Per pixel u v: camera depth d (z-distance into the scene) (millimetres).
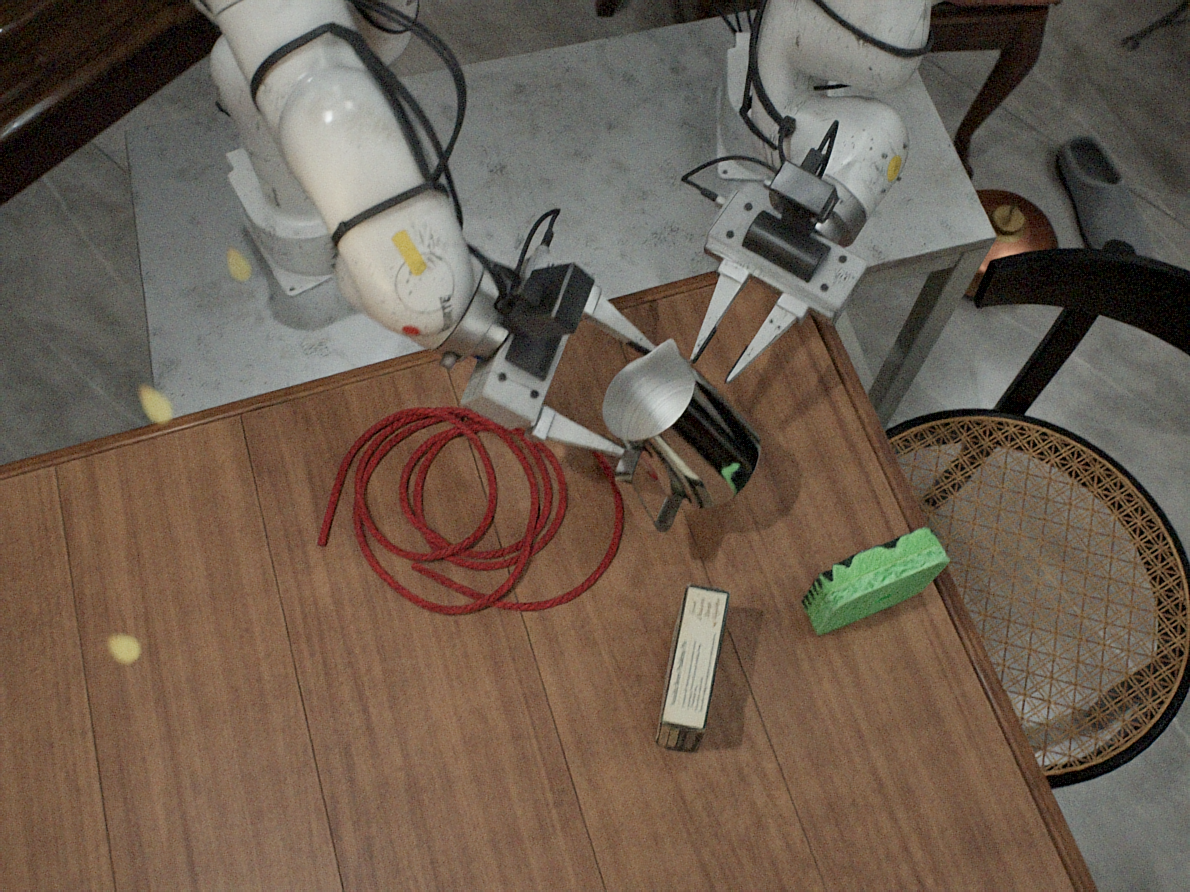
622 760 898
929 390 1883
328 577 956
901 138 874
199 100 2110
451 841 872
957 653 937
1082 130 2109
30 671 921
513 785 889
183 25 2063
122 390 1864
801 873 866
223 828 873
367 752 898
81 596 947
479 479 994
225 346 1145
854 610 899
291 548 966
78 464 995
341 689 918
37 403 1852
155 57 2060
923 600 955
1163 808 1616
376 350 1145
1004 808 887
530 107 1274
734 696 920
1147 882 1575
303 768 893
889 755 903
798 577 962
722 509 986
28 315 1919
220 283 1175
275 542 968
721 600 862
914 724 913
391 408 1021
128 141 1247
